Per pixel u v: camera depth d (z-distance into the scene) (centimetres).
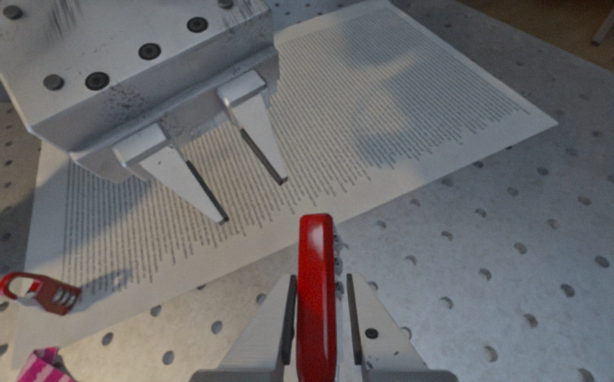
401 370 6.9
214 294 32.1
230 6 12.0
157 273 34.1
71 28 11.3
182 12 11.9
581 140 38.2
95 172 12.5
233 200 38.7
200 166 42.6
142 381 28.2
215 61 12.5
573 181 35.1
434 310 28.9
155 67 11.0
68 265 35.9
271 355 7.6
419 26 56.6
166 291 32.8
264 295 32.5
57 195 42.4
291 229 35.5
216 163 42.6
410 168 38.6
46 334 31.6
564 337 26.6
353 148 41.5
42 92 10.3
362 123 44.0
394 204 35.9
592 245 30.8
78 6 11.7
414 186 37.0
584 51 153.9
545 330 27.0
